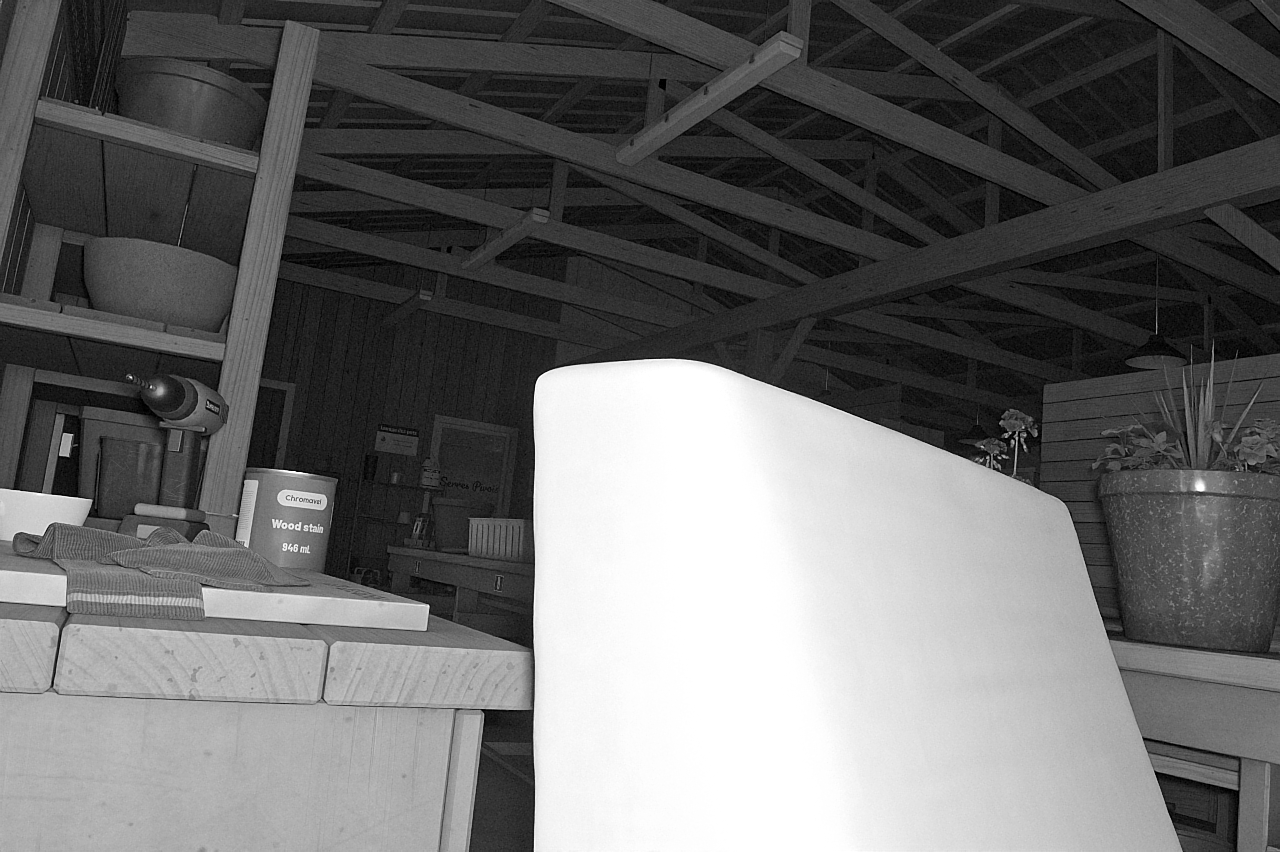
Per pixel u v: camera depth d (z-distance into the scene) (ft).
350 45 13.386
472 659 1.899
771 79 12.054
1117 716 2.168
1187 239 16.455
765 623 1.204
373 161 19.749
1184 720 4.031
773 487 1.301
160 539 2.330
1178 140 20.004
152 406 3.395
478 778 12.665
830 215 27.791
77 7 7.334
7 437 6.921
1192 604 4.361
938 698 1.453
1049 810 1.628
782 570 1.251
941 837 1.290
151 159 5.606
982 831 1.394
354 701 1.780
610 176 19.853
